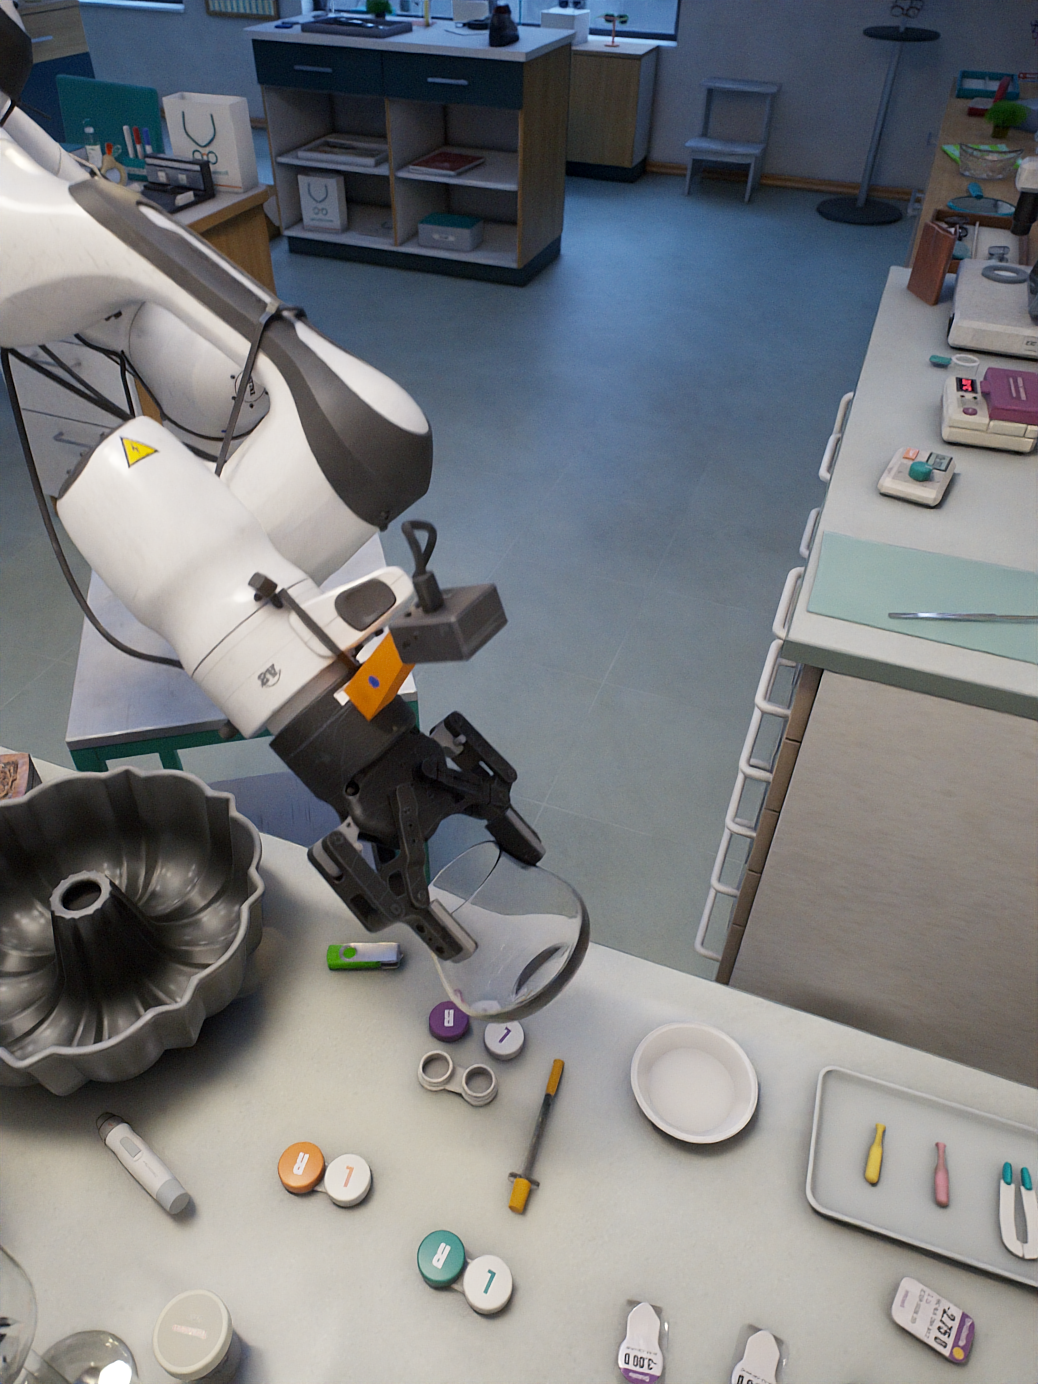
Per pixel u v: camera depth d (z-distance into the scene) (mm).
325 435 538
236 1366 565
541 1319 585
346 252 4310
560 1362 569
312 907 807
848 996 1153
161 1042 662
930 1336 574
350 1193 624
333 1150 658
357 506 563
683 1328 583
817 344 3696
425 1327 581
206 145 2423
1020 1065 1118
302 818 1455
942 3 4659
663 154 5512
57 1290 593
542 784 1951
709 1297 595
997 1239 620
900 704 866
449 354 3570
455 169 3924
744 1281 602
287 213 4300
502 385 3374
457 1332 579
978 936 1012
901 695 860
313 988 751
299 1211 629
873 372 1305
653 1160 657
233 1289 595
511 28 3585
